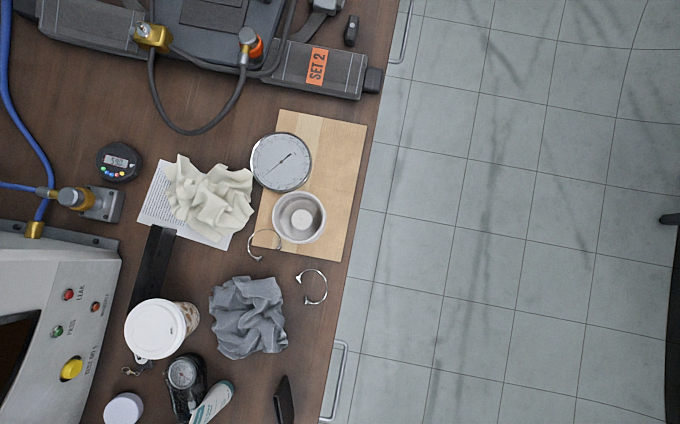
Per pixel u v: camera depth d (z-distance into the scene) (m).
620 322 1.556
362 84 0.706
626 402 1.531
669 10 1.658
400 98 1.631
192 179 0.667
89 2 0.712
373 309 1.559
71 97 0.723
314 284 0.695
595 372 1.540
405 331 1.552
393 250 1.578
